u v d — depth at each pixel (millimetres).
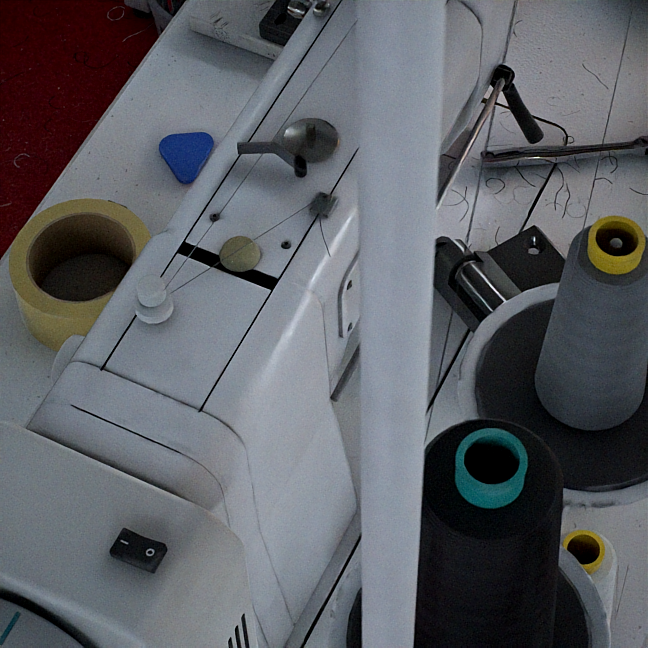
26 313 1259
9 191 2322
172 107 1398
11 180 2332
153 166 1366
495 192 1343
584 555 1069
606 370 833
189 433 959
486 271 1257
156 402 970
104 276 1310
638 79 1403
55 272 1313
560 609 827
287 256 1022
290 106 1083
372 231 407
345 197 1046
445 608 725
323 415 1097
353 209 1046
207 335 993
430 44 354
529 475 692
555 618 825
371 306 432
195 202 1047
